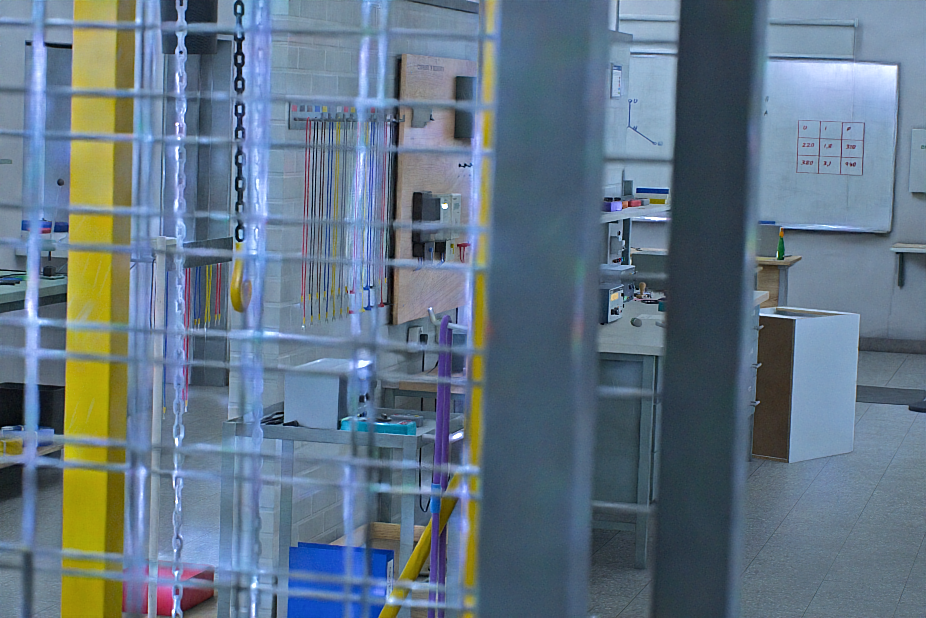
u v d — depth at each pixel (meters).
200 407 12.862
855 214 17.250
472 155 1.007
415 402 8.179
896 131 17.127
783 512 10.142
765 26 0.978
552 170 0.922
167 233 13.781
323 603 6.513
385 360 7.790
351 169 7.306
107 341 2.909
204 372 13.823
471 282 1.010
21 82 10.963
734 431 0.970
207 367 1.045
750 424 11.570
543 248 0.925
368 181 7.488
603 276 0.995
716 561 0.976
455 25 8.408
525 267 0.928
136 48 12.266
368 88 7.430
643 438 8.732
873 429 12.961
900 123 17.138
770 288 15.764
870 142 17.182
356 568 6.480
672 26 17.466
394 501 7.993
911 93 17.101
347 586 1.035
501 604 0.941
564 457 0.929
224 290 13.758
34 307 1.004
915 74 17.084
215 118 13.691
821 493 10.692
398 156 7.719
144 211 0.988
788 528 9.754
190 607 7.253
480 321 4.856
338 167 7.013
